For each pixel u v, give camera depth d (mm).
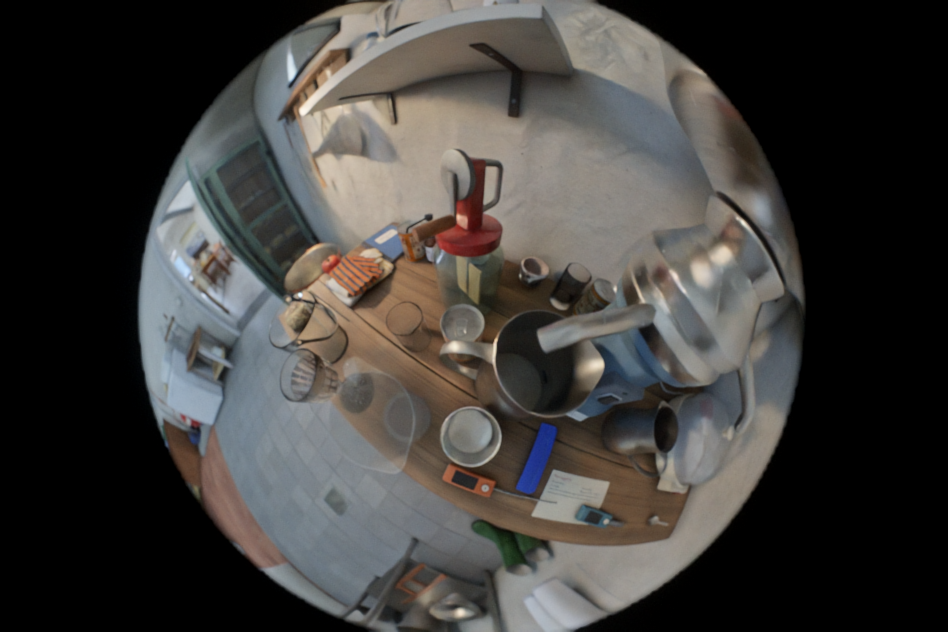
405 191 507
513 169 311
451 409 297
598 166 216
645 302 114
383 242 557
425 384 321
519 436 269
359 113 292
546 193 317
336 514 516
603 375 196
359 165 484
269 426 747
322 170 595
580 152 215
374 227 784
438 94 217
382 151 401
